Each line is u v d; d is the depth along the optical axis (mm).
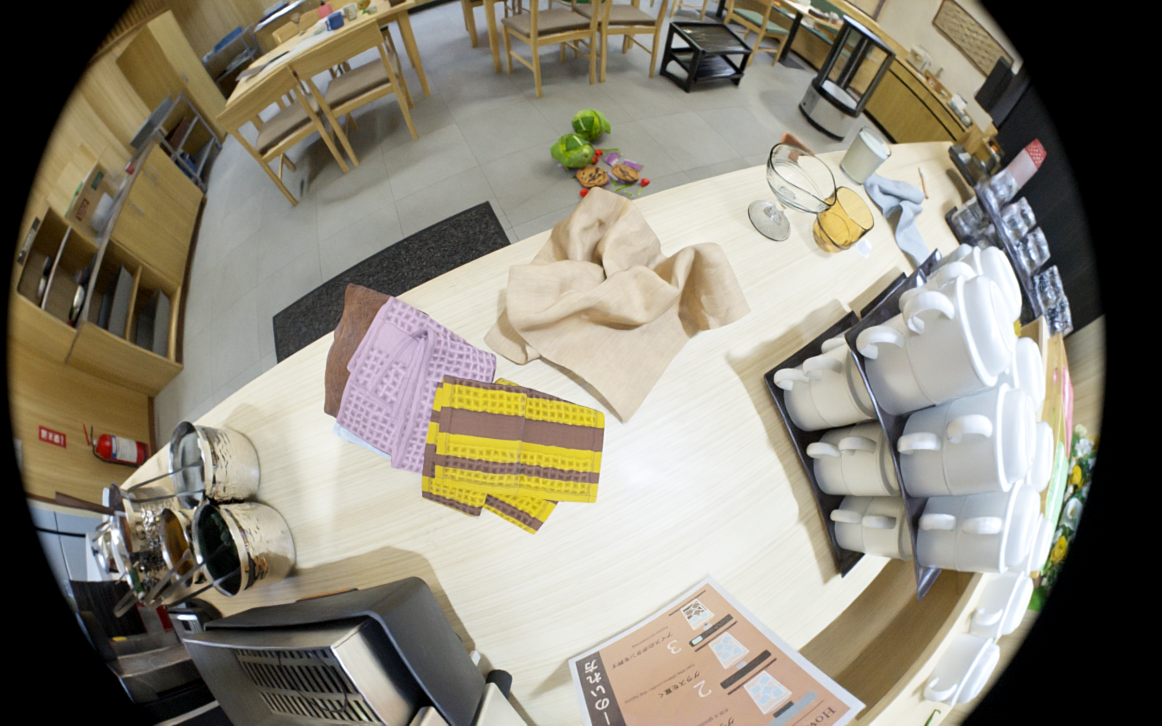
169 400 1191
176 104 1167
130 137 785
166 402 1186
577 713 246
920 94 1155
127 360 843
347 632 136
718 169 1527
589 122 1442
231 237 1508
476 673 205
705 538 311
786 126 1700
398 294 1325
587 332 366
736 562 300
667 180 1492
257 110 890
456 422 309
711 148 1577
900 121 1557
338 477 332
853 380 238
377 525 318
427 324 315
